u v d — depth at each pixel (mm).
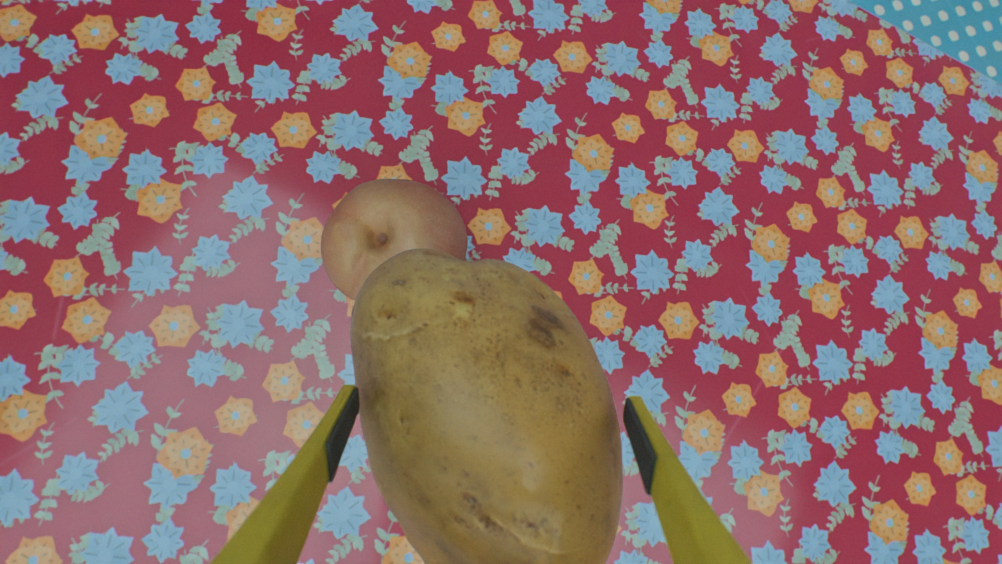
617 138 371
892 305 376
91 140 325
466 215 347
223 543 295
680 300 356
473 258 343
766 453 345
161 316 312
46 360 300
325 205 336
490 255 345
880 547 344
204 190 328
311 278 327
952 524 353
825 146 392
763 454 345
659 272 358
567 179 361
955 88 418
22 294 304
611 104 375
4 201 312
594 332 344
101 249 314
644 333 349
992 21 437
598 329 345
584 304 347
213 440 304
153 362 307
